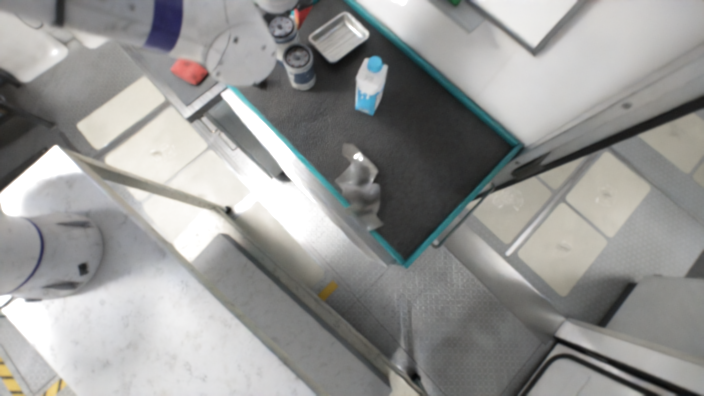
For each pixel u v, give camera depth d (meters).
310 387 0.577
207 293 0.610
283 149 0.742
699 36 0.351
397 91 0.743
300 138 0.709
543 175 1.730
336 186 0.682
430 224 0.664
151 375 0.572
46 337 0.585
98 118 1.770
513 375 1.478
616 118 0.449
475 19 0.527
